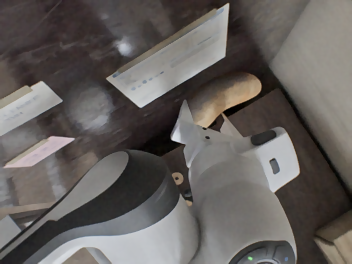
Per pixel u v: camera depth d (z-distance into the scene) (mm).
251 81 693
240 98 690
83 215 389
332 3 599
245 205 409
